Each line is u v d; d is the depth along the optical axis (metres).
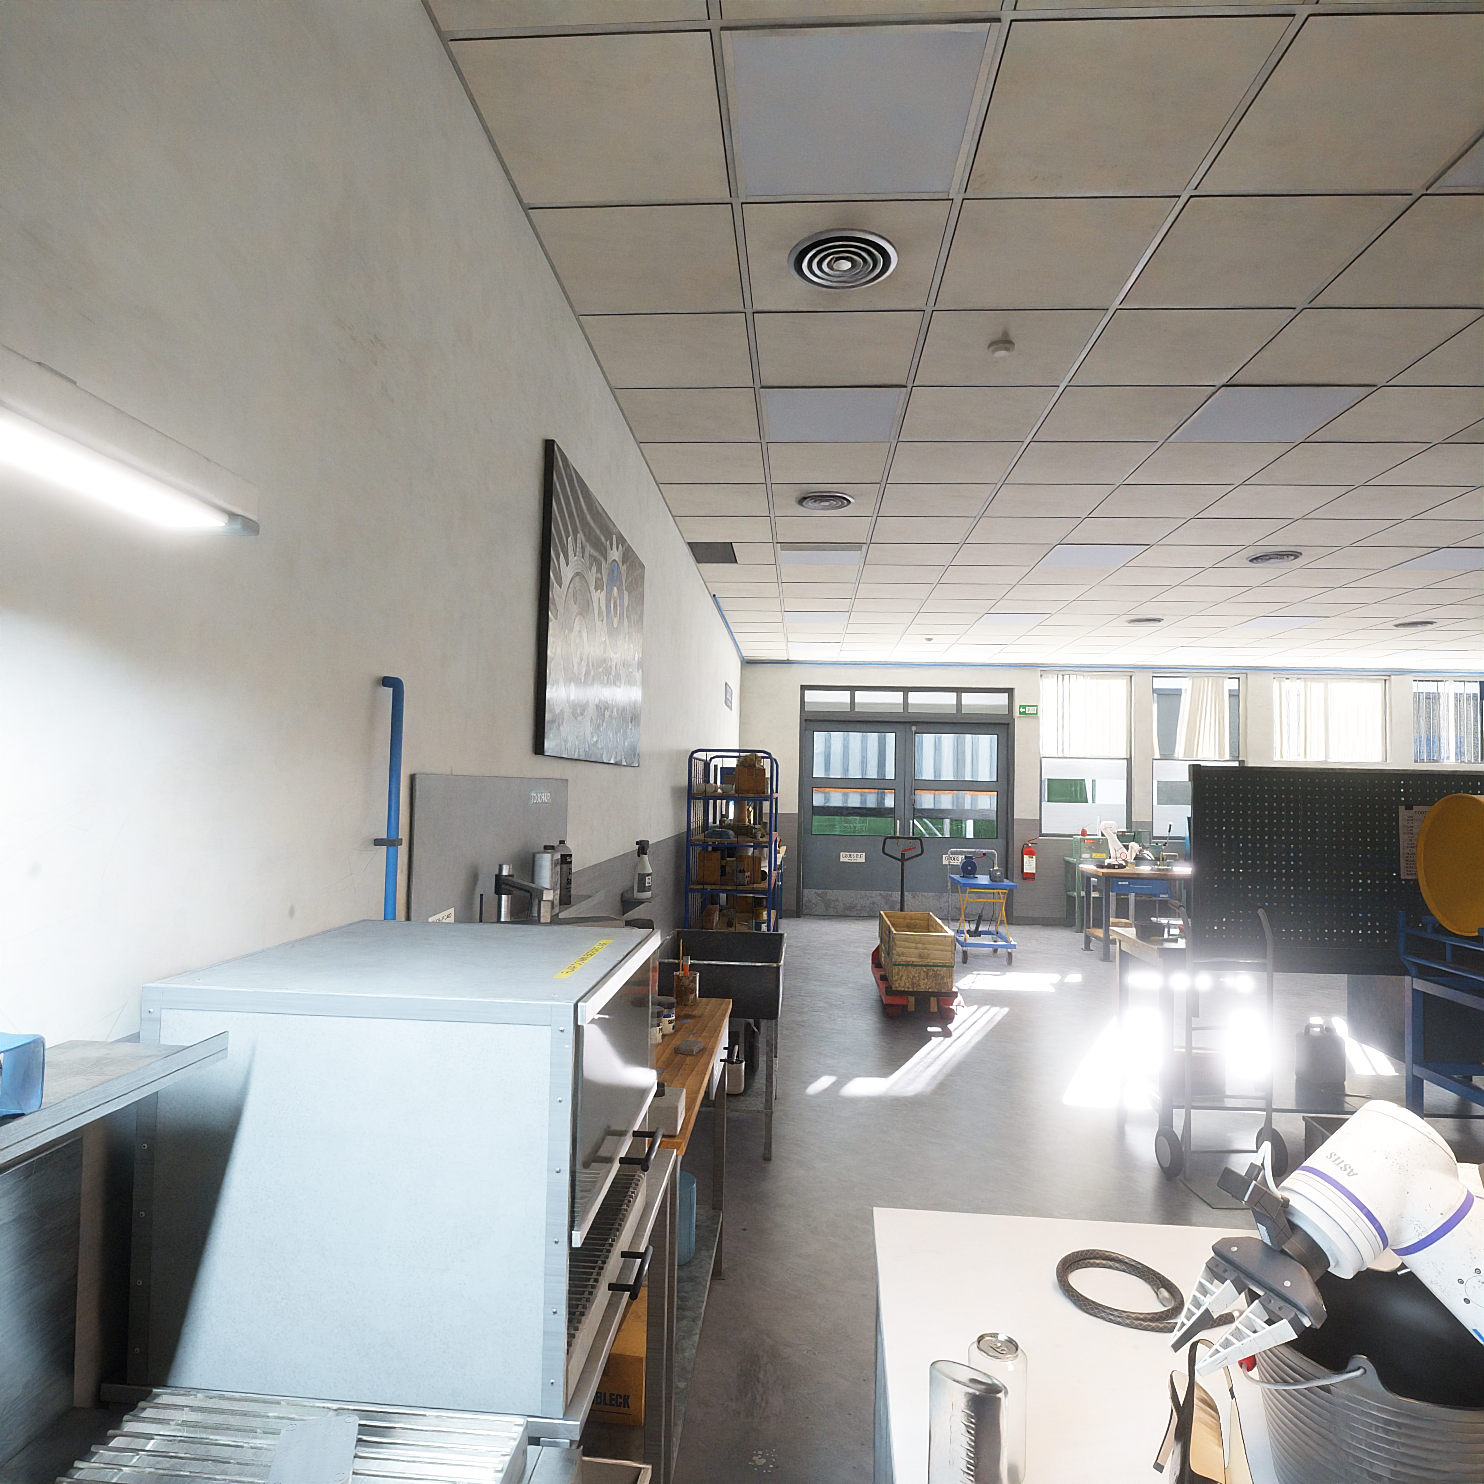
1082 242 2.707
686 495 5.186
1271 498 4.993
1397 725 11.277
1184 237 2.668
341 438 1.629
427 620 2.019
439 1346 1.052
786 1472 2.188
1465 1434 1.003
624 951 1.395
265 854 1.422
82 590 1.048
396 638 1.867
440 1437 0.971
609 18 1.944
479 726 2.356
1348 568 6.476
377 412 1.763
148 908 1.165
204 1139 1.082
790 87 2.123
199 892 1.265
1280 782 4.307
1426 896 4.057
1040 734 11.663
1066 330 3.232
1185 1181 3.881
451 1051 1.068
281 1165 1.075
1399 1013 4.433
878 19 1.935
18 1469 0.932
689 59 2.052
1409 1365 1.261
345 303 1.631
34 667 0.984
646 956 1.472
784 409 3.961
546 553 2.872
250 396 1.359
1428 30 1.911
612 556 3.782
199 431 1.246
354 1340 1.059
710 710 8.148
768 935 4.927
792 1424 2.357
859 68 2.061
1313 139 2.249
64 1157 1.018
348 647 1.671
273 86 1.394
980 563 6.584
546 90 2.154
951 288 2.978
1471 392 3.624
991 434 4.198
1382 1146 0.967
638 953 1.399
